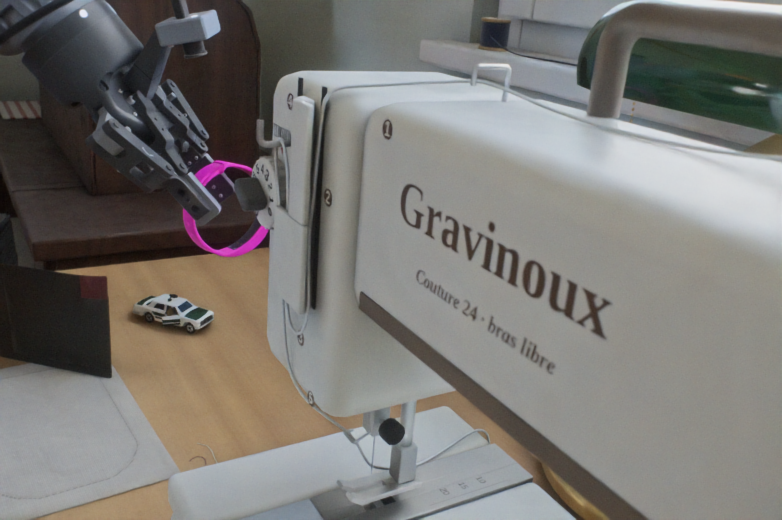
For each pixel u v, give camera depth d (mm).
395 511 375
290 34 1354
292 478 393
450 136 236
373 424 356
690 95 437
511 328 213
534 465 564
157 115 586
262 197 328
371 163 272
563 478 200
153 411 592
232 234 970
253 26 1057
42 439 545
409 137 251
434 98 299
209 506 368
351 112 280
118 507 487
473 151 224
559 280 194
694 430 163
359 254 289
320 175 297
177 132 605
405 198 254
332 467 404
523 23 876
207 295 803
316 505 375
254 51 1072
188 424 579
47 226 903
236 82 1074
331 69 1229
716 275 155
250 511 368
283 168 326
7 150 1216
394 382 329
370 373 321
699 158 219
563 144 223
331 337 311
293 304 312
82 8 534
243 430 577
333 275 302
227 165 605
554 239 194
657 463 173
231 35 1048
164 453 540
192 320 712
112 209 981
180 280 834
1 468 511
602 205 182
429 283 247
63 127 1191
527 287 205
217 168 602
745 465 153
